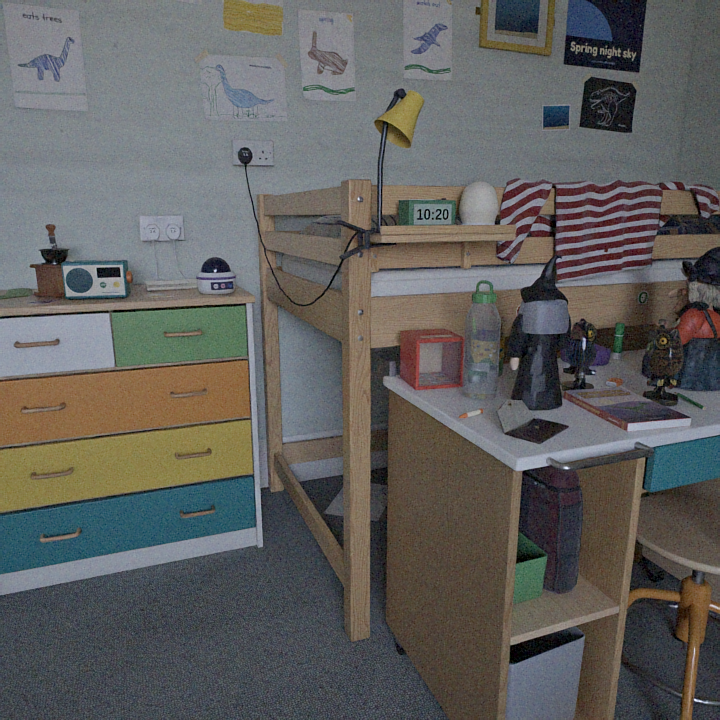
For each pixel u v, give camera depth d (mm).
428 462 1217
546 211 1479
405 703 1352
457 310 1448
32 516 1703
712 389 1252
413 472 1290
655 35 2648
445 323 1444
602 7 2519
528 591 1107
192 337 1753
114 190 2008
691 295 1284
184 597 1729
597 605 1103
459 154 2435
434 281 1448
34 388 1630
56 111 1898
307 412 2447
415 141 2354
